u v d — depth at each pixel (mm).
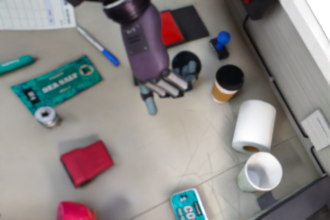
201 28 755
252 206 665
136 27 329
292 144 784
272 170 644
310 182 696
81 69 539
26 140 452
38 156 455
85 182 467
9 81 467
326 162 755
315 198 609
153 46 348
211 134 675
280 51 726
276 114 791
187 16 743
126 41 339
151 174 569
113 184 518
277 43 723
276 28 705
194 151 638
